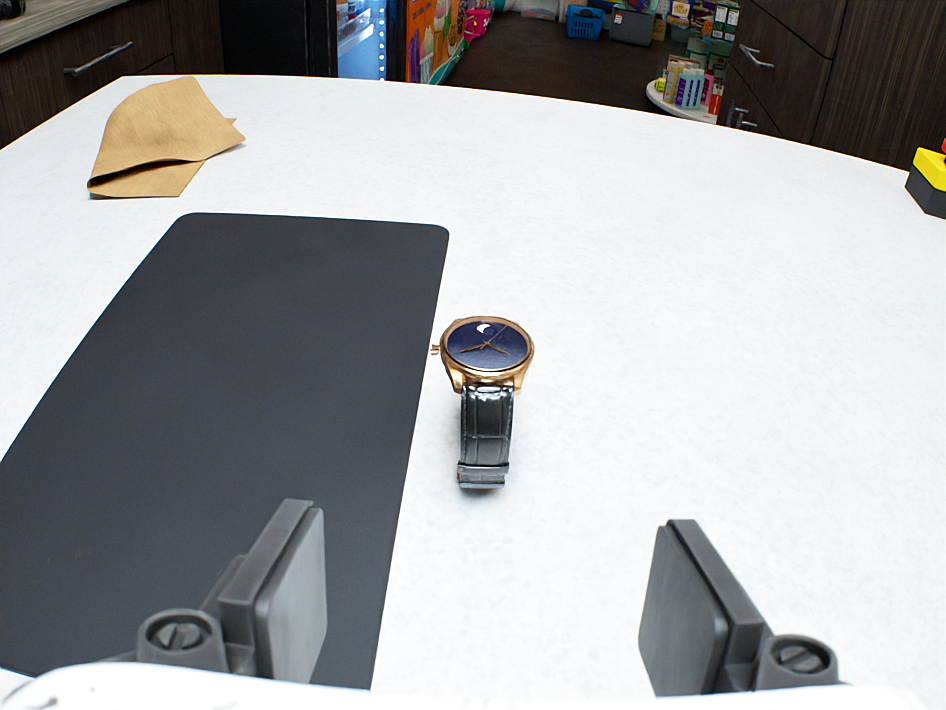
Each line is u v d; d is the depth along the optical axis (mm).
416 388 349
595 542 284
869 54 884
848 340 413
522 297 424
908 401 368
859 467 324
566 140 640
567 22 4246
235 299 401
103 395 328
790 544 285
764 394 366
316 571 119
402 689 228
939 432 347
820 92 948
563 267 455
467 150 603
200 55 1306
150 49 1116
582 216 515
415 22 2311
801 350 401
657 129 691
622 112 725
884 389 376
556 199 535
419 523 287
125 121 564
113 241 455
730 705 53
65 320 380
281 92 722
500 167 577
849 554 280
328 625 243
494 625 251
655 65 3939
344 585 257
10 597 229
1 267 424
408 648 241
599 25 4215
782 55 1115
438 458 317
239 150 587
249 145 596
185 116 577
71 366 343
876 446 337
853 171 669
